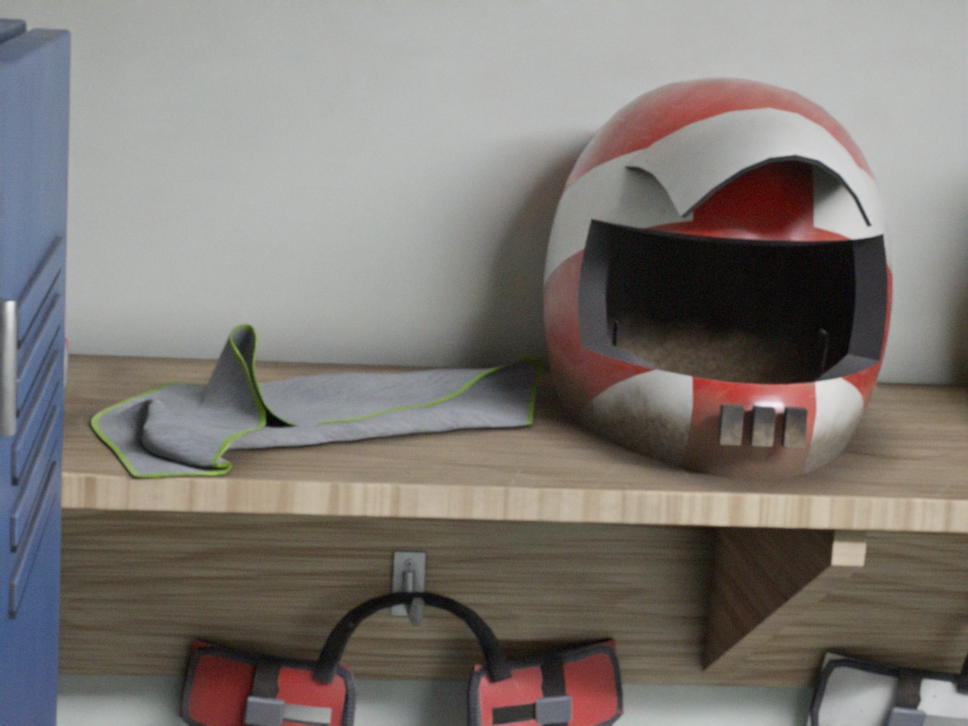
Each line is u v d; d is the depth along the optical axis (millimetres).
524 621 1506
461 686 1532
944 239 1508
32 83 804
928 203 1501
